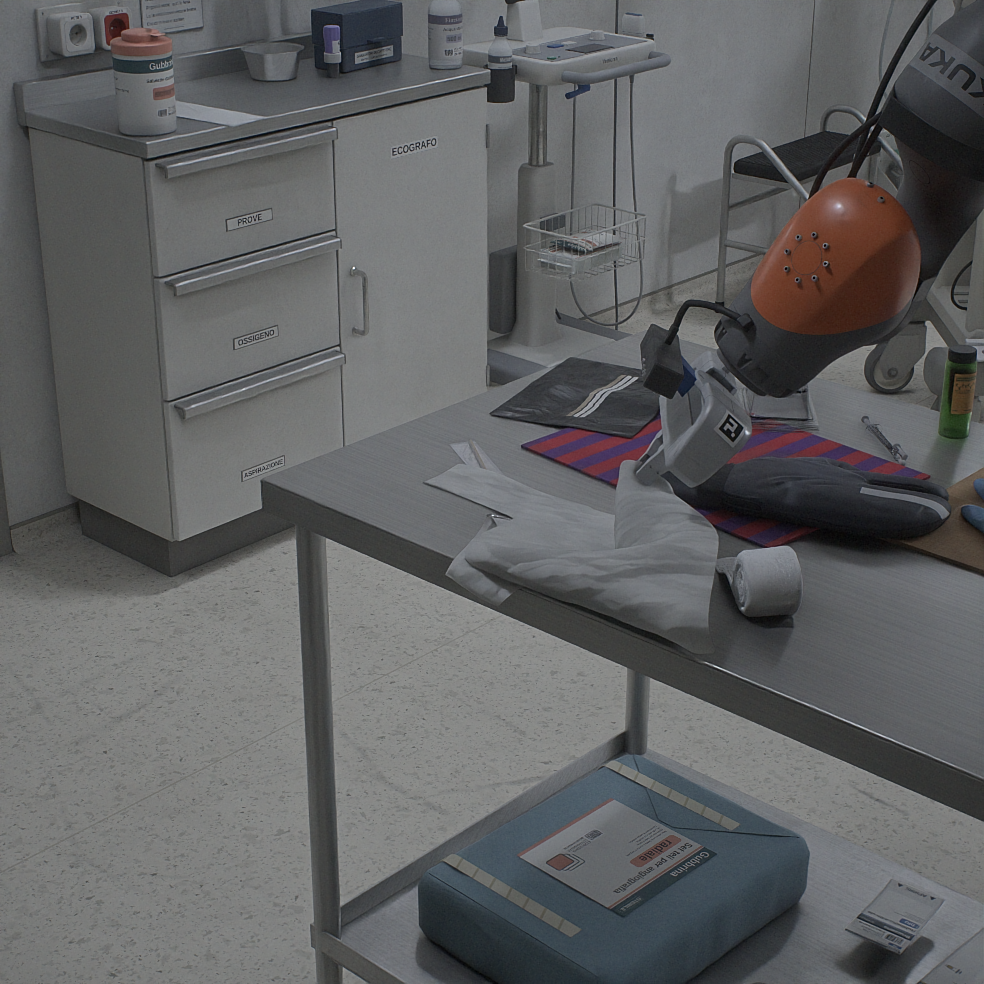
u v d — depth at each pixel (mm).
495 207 4631
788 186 4973
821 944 2164
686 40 5021
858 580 1702
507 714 3216
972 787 1409
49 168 3517
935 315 4465
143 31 3291
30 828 2901
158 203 3340
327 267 3699
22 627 3509
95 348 3598
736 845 2197
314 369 3709
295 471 1933
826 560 1740
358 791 2995
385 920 2204
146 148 3283
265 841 2868
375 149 3706
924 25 5923
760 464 1853
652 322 5157
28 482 3795
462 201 3941
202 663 3382
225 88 3704
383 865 2810
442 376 4052
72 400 3713
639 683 2492
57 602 3603
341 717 3207
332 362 3742
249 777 3033
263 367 3645
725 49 5165
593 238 4261
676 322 1719
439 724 3186
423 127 3790
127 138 3313
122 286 3470
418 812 2940
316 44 3864
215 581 3686
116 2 3615
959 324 4205
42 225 3593
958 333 4200
